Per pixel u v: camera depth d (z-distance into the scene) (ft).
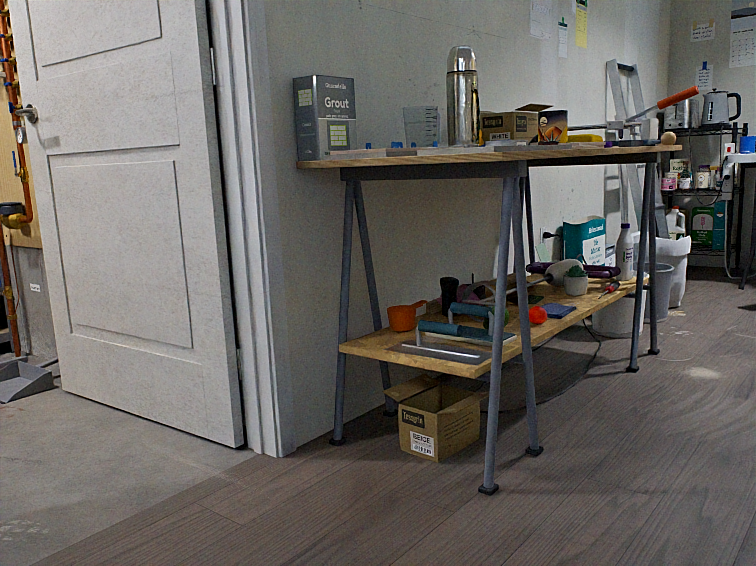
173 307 6.255
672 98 7.160
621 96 11.215
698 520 4.614
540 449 5.729
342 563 4.304
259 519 4.884
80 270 7.179
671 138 7.486
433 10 7.211
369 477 5.455
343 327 6.027
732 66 13.326
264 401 5.865
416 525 4.710
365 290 6.691
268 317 5.669
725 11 13.240
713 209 13.625
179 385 6.406
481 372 5.101
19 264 9.424
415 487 5.255
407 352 5.542
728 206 12.803
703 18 13.506
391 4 6.637
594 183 11.329
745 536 4.401
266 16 5.392
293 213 5.815
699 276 13.216
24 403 7.602
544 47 9.401
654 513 4.727
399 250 7.088
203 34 5.416
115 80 6.159
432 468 5.563
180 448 6.187
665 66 13.928
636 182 11.304
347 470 5.596
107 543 4.658
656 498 4.928
